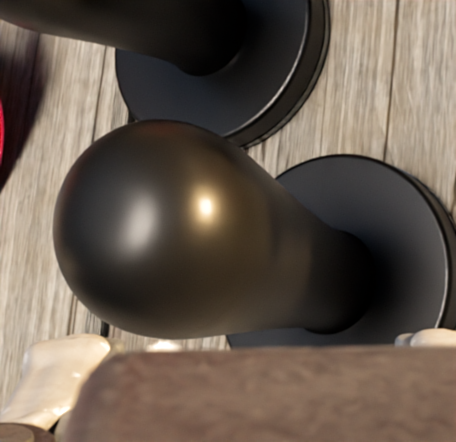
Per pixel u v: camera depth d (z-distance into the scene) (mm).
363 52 280
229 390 55
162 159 194
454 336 157
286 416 51
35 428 128
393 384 55
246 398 53
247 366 58
